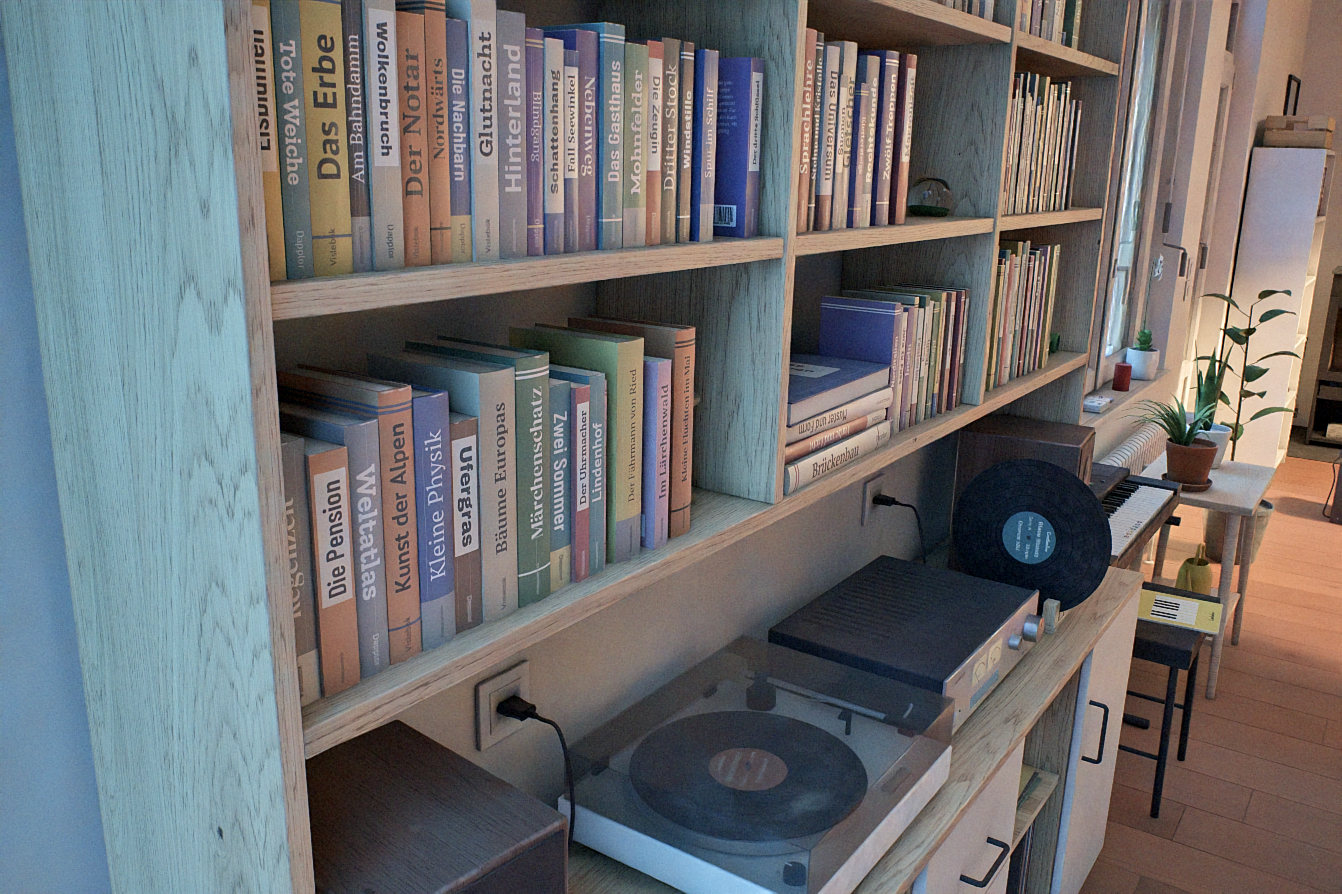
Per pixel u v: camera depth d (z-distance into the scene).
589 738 1.478
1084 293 2.275
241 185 0.630
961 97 1.690
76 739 0.901
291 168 0.685
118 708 0.845
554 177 0.888
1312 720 3.278
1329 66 6.581
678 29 1.191
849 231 1.295
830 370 1.443
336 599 0.775
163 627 0.777
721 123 1.131
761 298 1.199
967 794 1.503
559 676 1.399
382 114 0.736
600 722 1.494
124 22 0.659
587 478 0.990
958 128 1.702
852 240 1.303
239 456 0.679
